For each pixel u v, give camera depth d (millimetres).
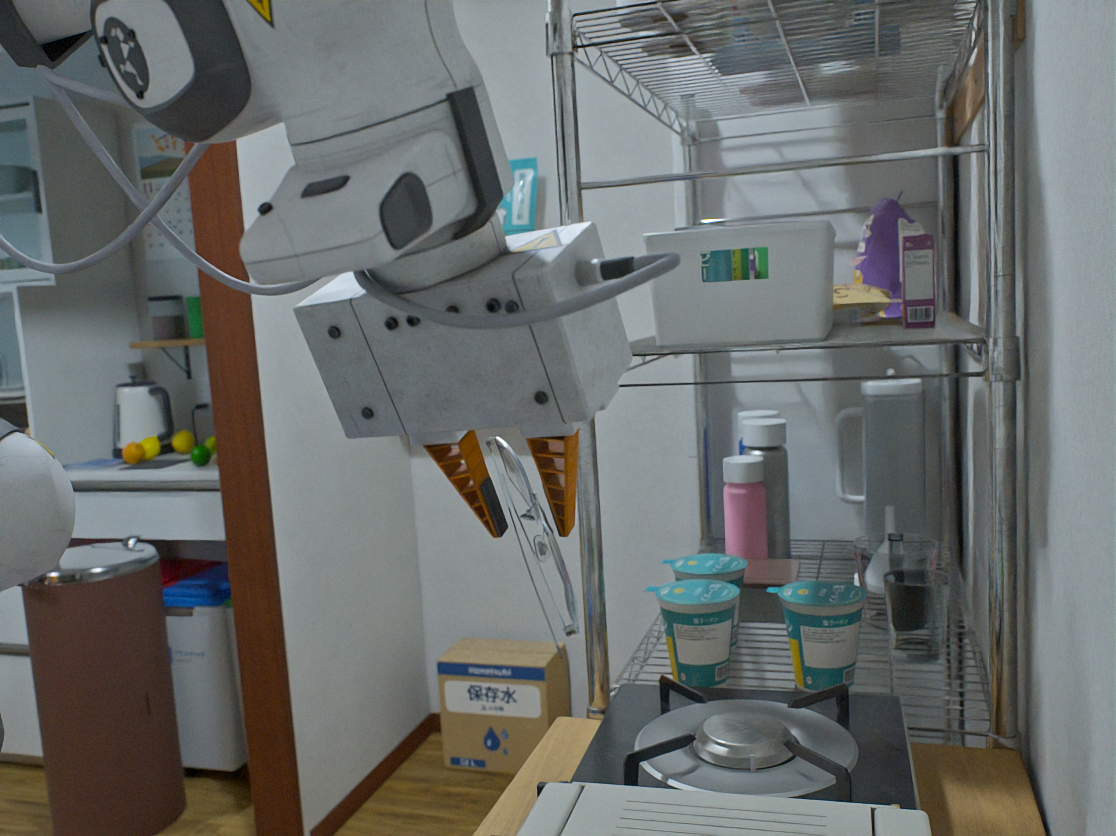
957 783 889
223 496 2285
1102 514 613
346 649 2591
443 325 439
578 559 2851
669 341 1051
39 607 2428
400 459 2906
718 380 1755
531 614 2919
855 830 667
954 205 1678
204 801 2713
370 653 2711
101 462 2865
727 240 1014
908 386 1509
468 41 2742
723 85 1365
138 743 2511
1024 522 945
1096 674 640
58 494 643
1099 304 608
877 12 1035
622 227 2684
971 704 1563
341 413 489
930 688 1075
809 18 1065
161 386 3202
